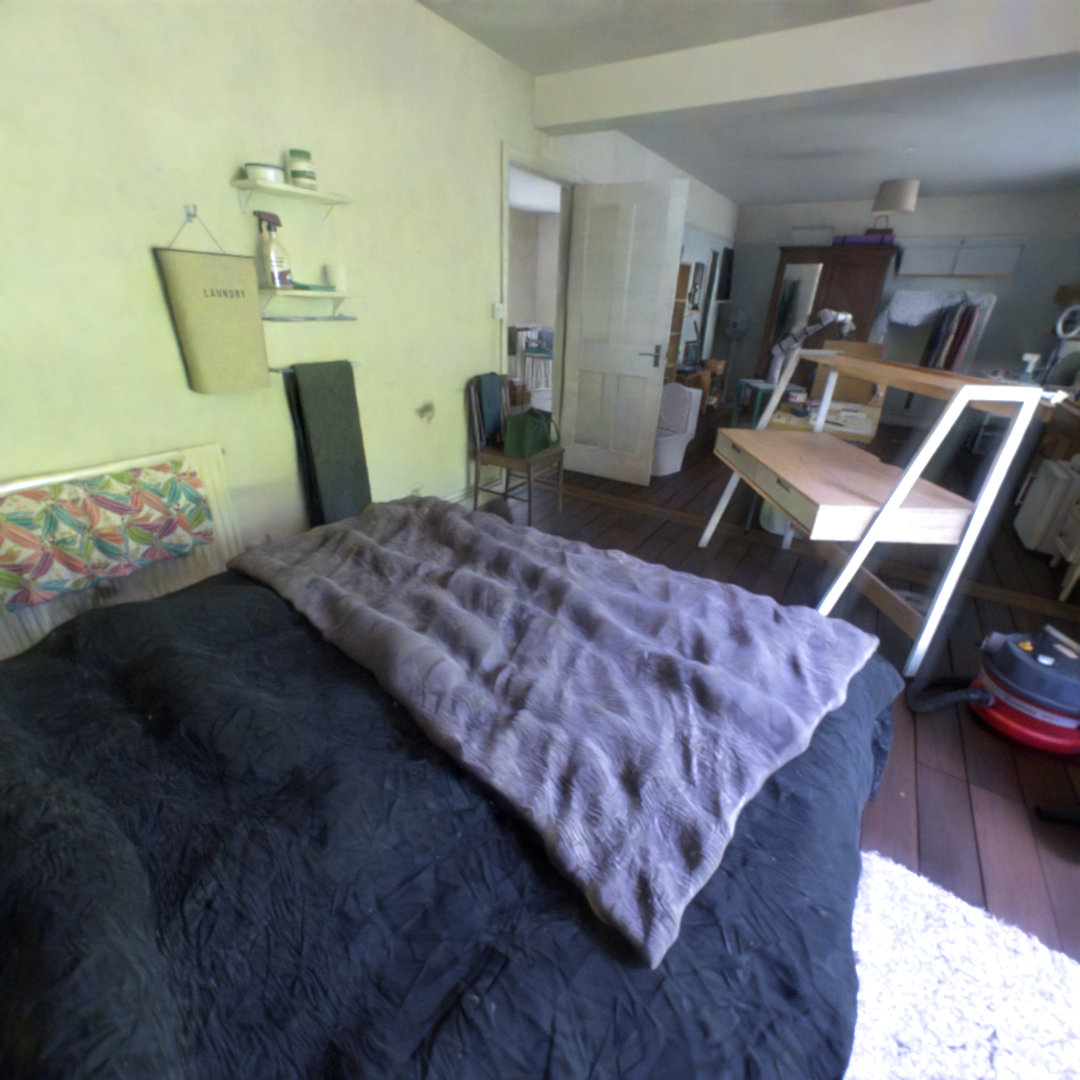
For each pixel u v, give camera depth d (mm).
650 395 3881
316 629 1190
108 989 523
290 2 1905
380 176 2374
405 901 675
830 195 5969
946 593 1989
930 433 1733
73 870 634
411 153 2480
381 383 2676
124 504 1715
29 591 1552
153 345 1815
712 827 754
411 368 2819
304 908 660
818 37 2365
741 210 6837
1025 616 2628
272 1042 550
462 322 3058
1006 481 4705
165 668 979
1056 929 1306
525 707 943
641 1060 544
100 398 1731
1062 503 3122
